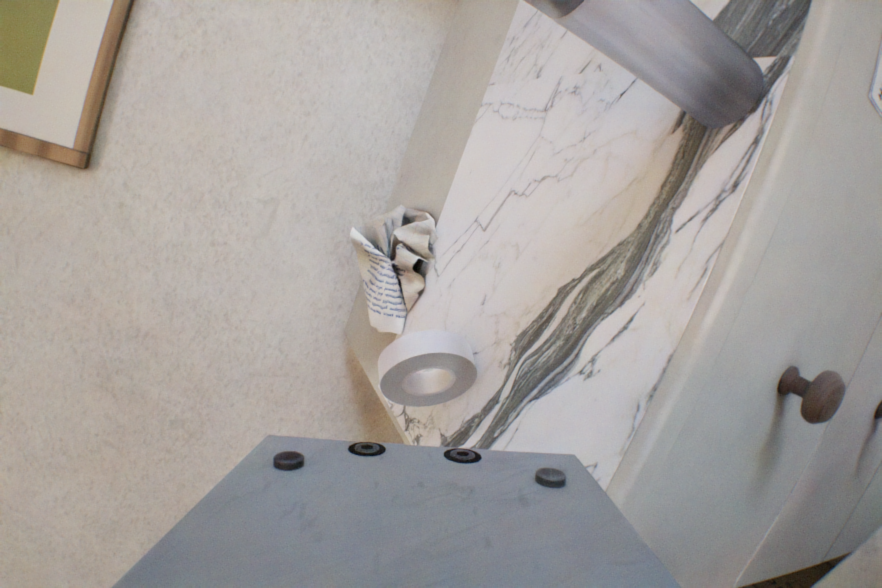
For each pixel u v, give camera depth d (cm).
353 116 60.0
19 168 48.0
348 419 73.6
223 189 57.0
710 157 22.6
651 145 26.2
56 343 54.9
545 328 30.4
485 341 35.8
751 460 29.3
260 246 60.8
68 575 64.1
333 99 58.5
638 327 24.2
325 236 63.5
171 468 65.4
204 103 53.3
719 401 25.5
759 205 20.1
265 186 58.7
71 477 60.3
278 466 9.0
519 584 5.9
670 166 24.7
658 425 22.1
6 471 56.6
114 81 49.1
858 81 22.3
